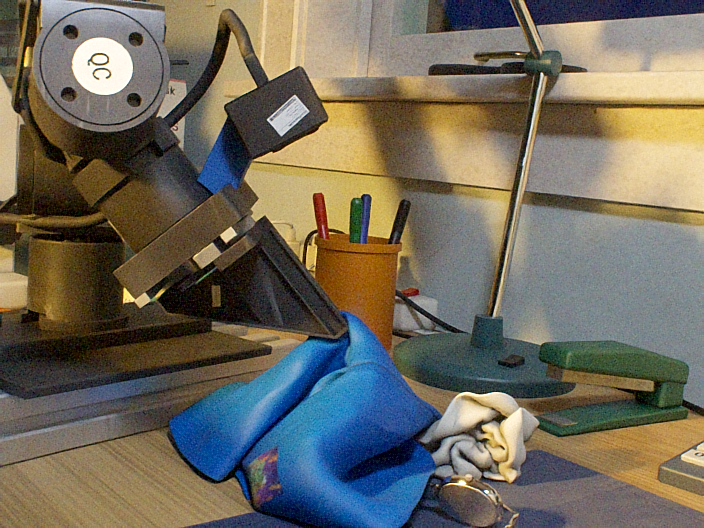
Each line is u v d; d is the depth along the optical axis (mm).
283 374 505
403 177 1017
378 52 1222
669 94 714
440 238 991
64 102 401
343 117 1100
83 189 486
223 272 510
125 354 565
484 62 1071
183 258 462
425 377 730
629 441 621
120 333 588
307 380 507
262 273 511
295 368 504
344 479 485
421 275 1015
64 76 402
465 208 960
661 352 779
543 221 878
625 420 651
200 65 1402
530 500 497
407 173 1010
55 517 431
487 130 915
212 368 599
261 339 668
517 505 488
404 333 930
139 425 557
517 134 884
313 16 1185
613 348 642
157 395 575
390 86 976
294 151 1182
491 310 781
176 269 509
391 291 835
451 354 750
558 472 546
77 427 522
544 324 879
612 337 818
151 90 414
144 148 491
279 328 508
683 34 868
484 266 940
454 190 973
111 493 465
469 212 956
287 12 1194
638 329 797
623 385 659
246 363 623
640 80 734
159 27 417
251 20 1285
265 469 456
